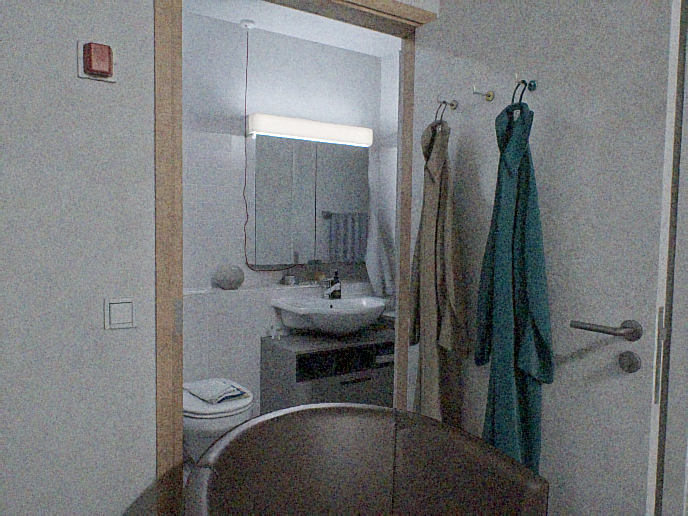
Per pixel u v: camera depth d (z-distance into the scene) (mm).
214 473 1105
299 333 3160
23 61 1260
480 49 1663
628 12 1277
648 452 1257
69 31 1310
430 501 1343
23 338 1293
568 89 1413
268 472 1266
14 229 1270
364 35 3224
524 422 1521
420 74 1897
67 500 1369
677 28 1213
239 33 3072
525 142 1436
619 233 1305
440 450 1373
